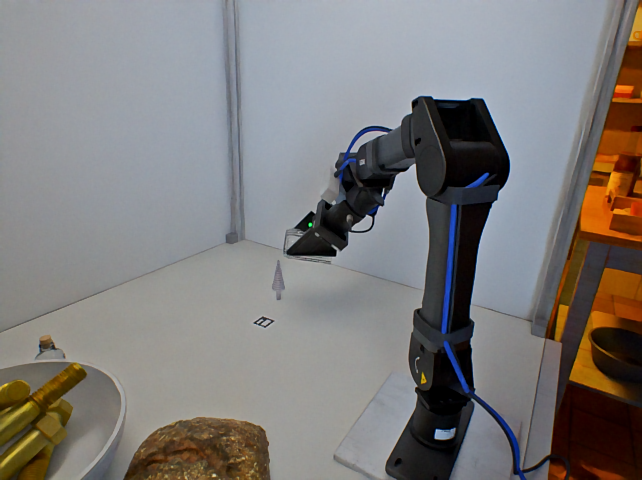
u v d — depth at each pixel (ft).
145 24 2.938
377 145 2.065
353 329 2.780
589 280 4.395
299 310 2.983
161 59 3.108
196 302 3.025
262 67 3.561
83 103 2.697
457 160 1.443
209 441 1.512
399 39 2.895
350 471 1.751
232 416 2.010
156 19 3.002
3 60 2.283
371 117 3.172
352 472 1.747
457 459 1.793
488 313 3.062
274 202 3.932
